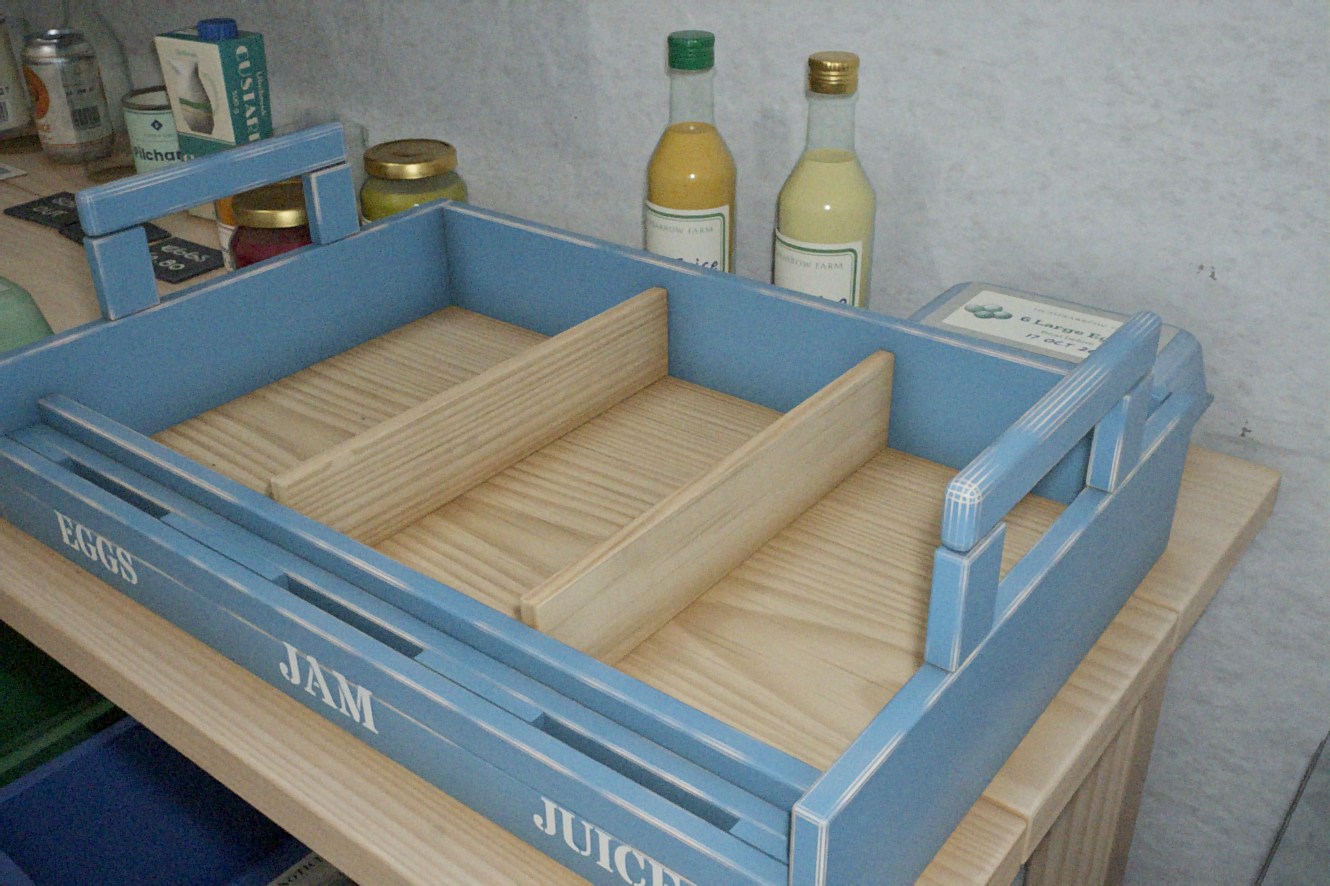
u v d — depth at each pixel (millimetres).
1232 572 754
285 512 557
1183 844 852
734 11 820
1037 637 485
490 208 1038
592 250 775
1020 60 715
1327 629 731
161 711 545
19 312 744
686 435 710
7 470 635
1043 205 739
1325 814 614
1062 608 502
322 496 579
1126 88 684
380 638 511
